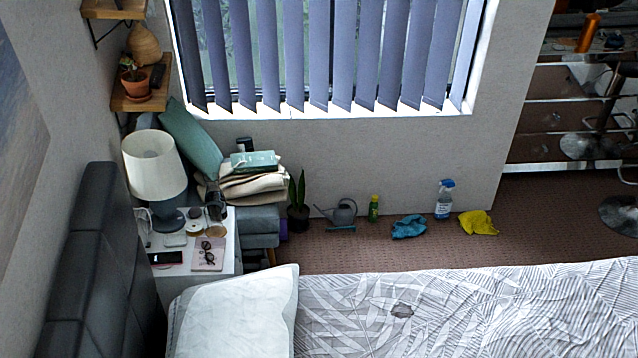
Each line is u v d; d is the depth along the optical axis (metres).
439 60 2.838
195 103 2.894
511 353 2.015
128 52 2.325
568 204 3.590
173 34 2.667
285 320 1.970
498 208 3.542
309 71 2.854
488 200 3.469
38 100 1.578
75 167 1.822
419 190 3.354
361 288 2.237
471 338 2.111
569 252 3.322
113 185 1.805
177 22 2.625
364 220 3.426
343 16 2.640
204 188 2.724
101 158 2.098
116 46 2.421
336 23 2.689
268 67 2.778
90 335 1.508
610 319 2.202
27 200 1.378
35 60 1.583
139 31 2.358
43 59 1.637
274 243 2.854
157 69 2.388
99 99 2.127
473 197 3.439
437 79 2.905
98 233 1.663
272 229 2.798
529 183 3.707
